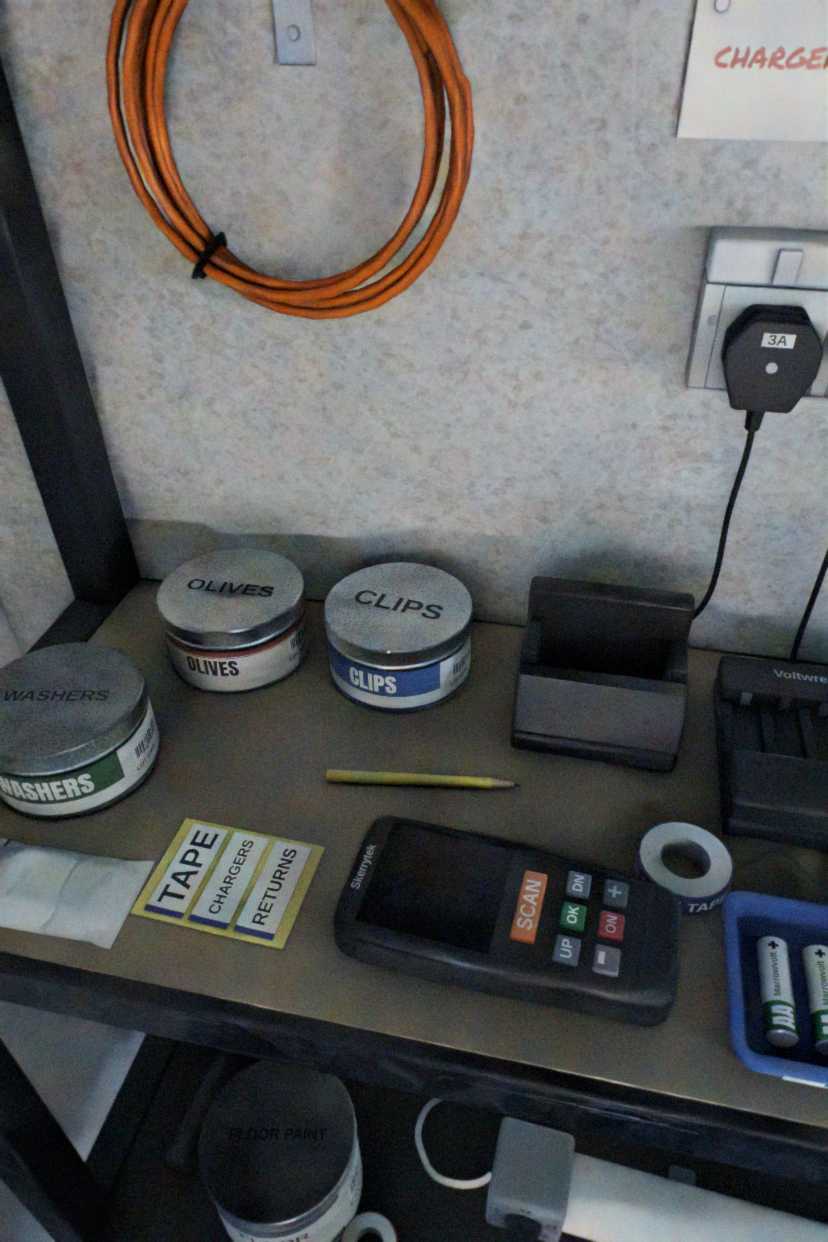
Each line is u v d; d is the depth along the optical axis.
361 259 0.530
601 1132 0.401
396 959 0.415
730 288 0.465
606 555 0.624
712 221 0.475
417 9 0.409
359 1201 0.788
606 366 0.538
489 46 0.447
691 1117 0.376
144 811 0.511
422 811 0.509
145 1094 0.865
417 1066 0.400
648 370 0.534
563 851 0.486
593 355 0.536
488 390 0.565
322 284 0.508
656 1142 0.395
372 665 0.549
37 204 0.526
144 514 0.693
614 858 0.482
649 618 0.537
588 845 0.489
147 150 0.486
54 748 0.475
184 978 0.427
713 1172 0.804
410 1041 0.403
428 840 0.459
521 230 0.500
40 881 0.459
